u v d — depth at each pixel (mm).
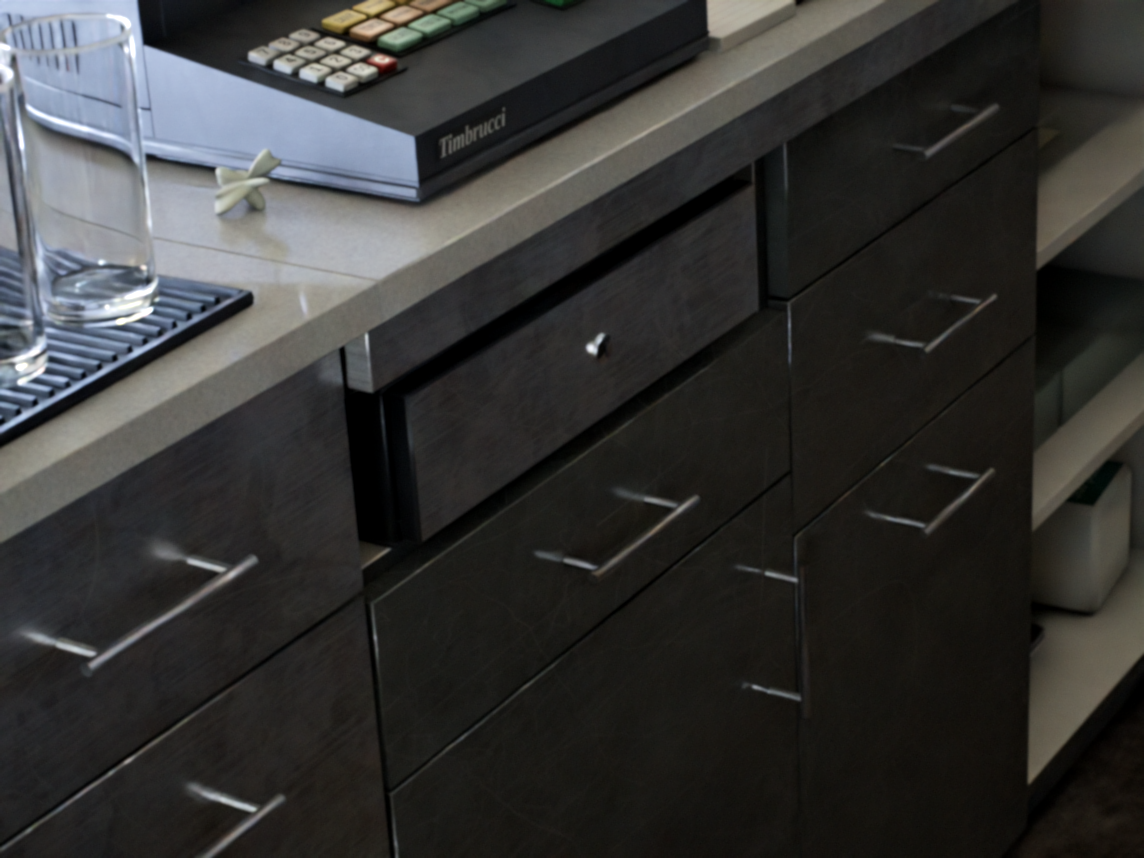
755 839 2036
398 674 1582
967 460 2249
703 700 1921
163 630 1389
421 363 1571
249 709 1465
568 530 1717
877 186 2006
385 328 1475
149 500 1360
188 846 1441
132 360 1341
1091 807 2743
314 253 1486
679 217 1779
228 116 1595
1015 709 2451
